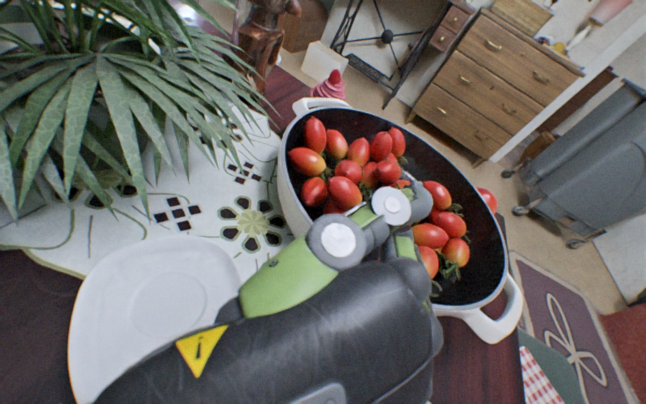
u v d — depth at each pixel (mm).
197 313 207
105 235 218
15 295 176
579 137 1766
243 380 67
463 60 1731
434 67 2190
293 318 77
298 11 321
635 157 1467
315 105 388
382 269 94
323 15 2201
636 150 1448
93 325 177
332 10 2257
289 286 84
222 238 257
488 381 278
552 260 1732
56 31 183
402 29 2134
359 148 359
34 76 148
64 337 173
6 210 202
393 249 112
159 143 158
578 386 573
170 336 191
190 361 68
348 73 2320
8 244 190
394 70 2179
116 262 203
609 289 1796
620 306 1716
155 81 173
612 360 1333
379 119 424
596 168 1565
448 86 1844
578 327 1388
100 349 172
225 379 66
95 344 173
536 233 1875
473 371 278
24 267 186
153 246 219
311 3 2084
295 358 72
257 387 67
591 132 1706
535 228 1917
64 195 150
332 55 1889
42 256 193
